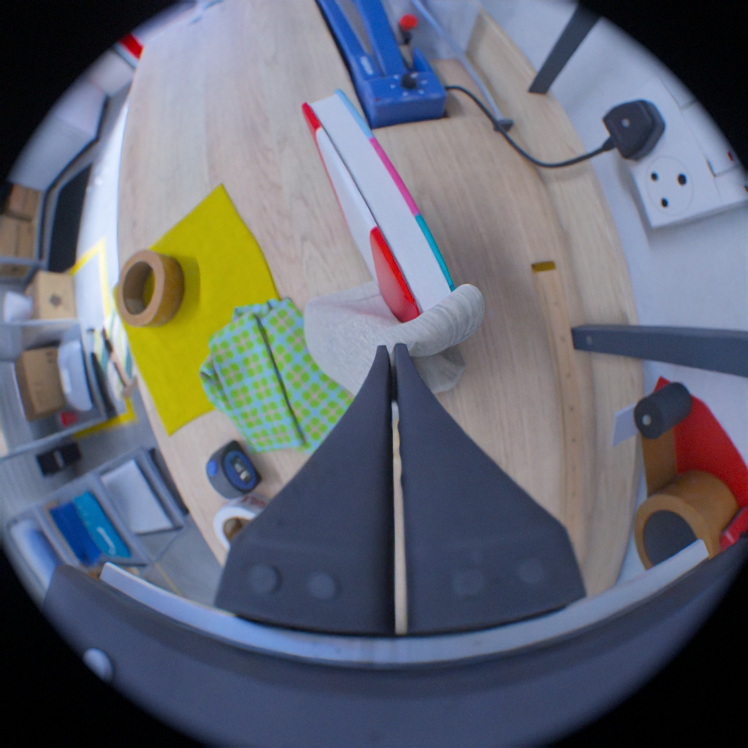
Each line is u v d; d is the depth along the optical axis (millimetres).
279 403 329
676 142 91
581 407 345
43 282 929
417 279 136
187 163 311
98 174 1101
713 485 107
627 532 278
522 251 321
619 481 294
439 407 62
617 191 214
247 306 337
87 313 1238
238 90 291
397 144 306
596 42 103
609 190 226
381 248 133
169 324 345
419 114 288
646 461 167
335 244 327
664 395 153
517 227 317
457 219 319
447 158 307
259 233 327
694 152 80
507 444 355
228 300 338
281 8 251
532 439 353
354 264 330
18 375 840
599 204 225
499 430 352
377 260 162
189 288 337
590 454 355
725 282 117
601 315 290
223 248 329
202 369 305
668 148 102
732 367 98
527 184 307
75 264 1188
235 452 341
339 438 57
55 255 1168
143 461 1196
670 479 160
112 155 1082
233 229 325
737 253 94
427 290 136
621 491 289
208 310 341
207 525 389
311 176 315
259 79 288
